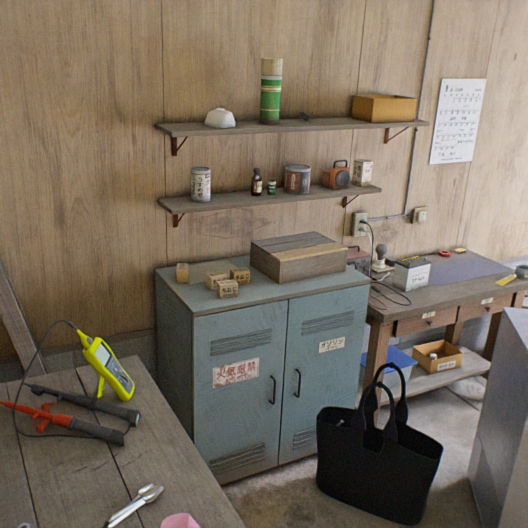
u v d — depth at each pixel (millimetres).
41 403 1705
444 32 2763
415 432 2403
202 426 2326
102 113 2157
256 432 2478
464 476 2684
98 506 1352
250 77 2382
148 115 2239
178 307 2257
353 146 2747
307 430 2619
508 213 3447
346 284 2422
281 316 2318
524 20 2973
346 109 2657
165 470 1471
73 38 2024
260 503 2477
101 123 2168
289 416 2538
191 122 2323
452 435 2957
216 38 2259
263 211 2638
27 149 2080
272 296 2267
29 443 1542
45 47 1993
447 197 3162
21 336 1890
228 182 2503
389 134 2823
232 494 2518
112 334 2499
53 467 1463
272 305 2277
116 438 1534
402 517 2372
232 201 2387
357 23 2527
